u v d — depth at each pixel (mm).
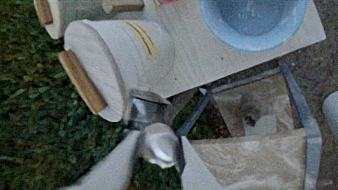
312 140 204
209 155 478
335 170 665
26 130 417
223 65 342
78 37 234
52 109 514
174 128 1079
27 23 480
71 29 238
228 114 1026
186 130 730
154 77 344
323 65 561
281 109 736
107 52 207
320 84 620
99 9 359
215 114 1353
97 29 212
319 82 621
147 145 93
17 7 447
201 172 70
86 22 218
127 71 246
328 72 550
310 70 640
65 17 274
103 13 392
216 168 494
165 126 107
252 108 711
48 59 573
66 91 592
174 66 441
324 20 443
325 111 595
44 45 542
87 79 285
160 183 959
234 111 980
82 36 222
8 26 400
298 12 139
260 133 906
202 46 351
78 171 529
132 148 86
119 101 251
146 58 291
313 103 701
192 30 343
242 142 360
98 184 52
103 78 246
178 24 357
